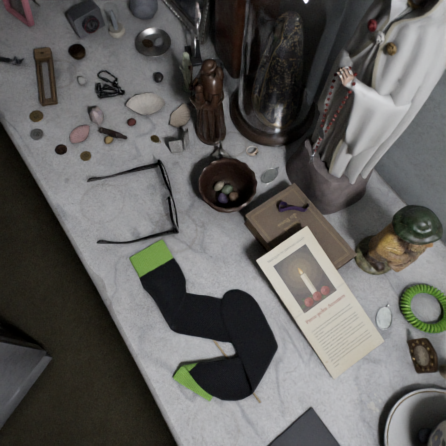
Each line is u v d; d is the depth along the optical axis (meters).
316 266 0.716
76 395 1.460
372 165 0.689
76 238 0.798
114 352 1.502
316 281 0.713
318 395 0.695
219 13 0.829
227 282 0.761
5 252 1.642
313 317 0.706
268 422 0.684
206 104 0.748
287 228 0.750
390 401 0.691
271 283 0.702
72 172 0.847
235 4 0.749
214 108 0.745
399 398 0.693
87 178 0.842
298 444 0.670
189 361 0.717
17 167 1.769
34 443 1.418
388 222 0.794
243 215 0.806
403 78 0.500
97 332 1.527
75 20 0.919
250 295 0.749
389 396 0.694
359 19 0.702
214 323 0.733
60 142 0.872
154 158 0.854
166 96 0.906
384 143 0.629
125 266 0.776
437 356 0.663
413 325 0.721
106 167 0.849
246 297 0.747
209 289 0.757
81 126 0.877
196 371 0.695
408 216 0.611
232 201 0.802
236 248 0.783
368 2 0.671
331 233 0.745
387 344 0.720
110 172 0.845
